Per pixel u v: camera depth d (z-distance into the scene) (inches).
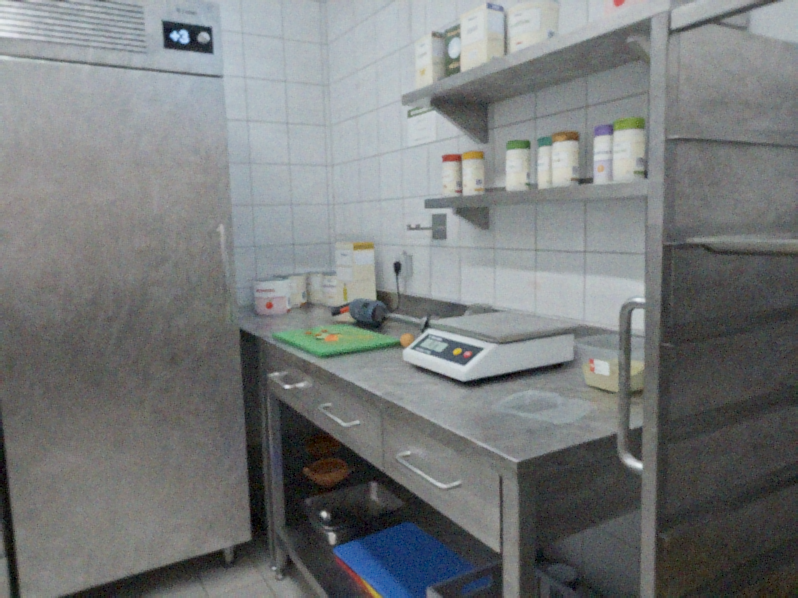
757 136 34.67
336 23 116.39
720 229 33.71
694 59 31.41
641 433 43.67
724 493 36.21
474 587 67.81
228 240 82.26
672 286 32.19
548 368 60.84
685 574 35.06
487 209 81.19
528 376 57.95
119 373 76.85
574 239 68.76
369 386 55.94
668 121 30.70
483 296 84.04
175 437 81.05
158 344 78.90
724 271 34.40
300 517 88.78
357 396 57.09
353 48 111.22
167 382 79.89
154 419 79.49
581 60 58.88
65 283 72.94
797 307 38.50
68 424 74.47
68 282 73.09
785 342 38.32
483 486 41.77
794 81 36.19
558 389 53.28
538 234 73.68
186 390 81.22
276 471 84.81
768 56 34.64
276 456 84.61
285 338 78.03
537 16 60.90
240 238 115.29
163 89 76.51
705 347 34.13
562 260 70.62
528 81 67.13
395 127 100.67
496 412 47.37
